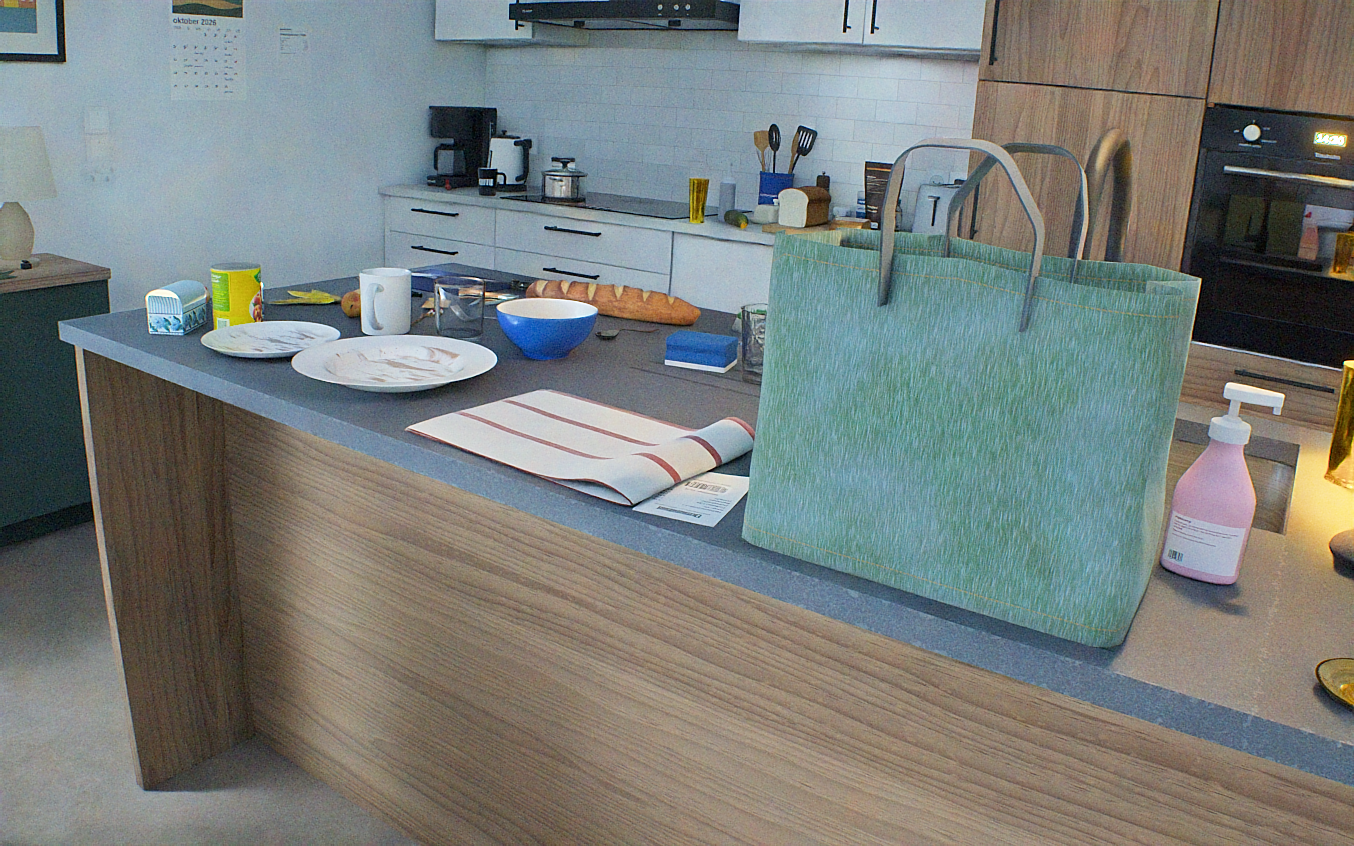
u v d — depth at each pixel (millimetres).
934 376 762
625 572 1319
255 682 1952
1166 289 702
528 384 1337
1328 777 628
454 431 1113
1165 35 2374
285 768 1917
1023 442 734
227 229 3525
